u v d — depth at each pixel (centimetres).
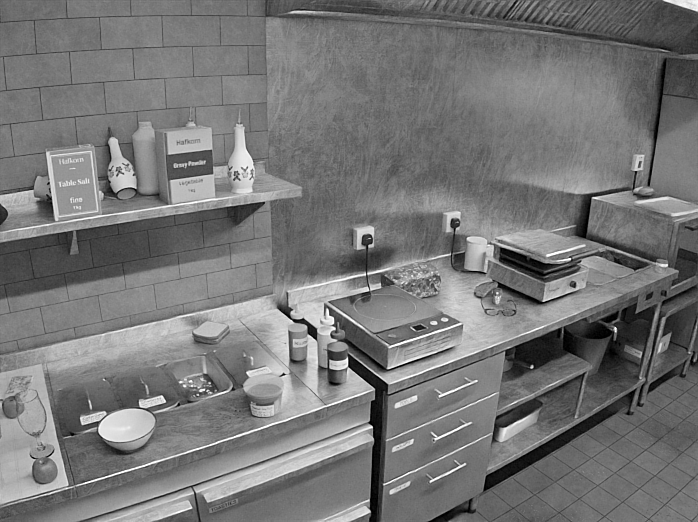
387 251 250.7
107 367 180.1
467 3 216.3
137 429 147.5
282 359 188.7
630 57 309.3
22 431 144.8
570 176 308.2
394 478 193.4
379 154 232.3
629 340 325.0
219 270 208.9
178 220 194.3
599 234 318.3
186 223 196.2
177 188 161.2
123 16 163.0
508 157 275.3
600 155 319.0
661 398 319.5
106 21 160.8
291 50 197.3
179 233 195.9
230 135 195.1
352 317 196.8
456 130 251.3
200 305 208.9
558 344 334.8
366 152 228.5
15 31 147.2
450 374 191.8
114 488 135.6
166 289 199.5
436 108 241.2
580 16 252.0
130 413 148.4
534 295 234.2
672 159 340.3
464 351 195.0
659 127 343.6
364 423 179.3
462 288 248.1
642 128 337.3
